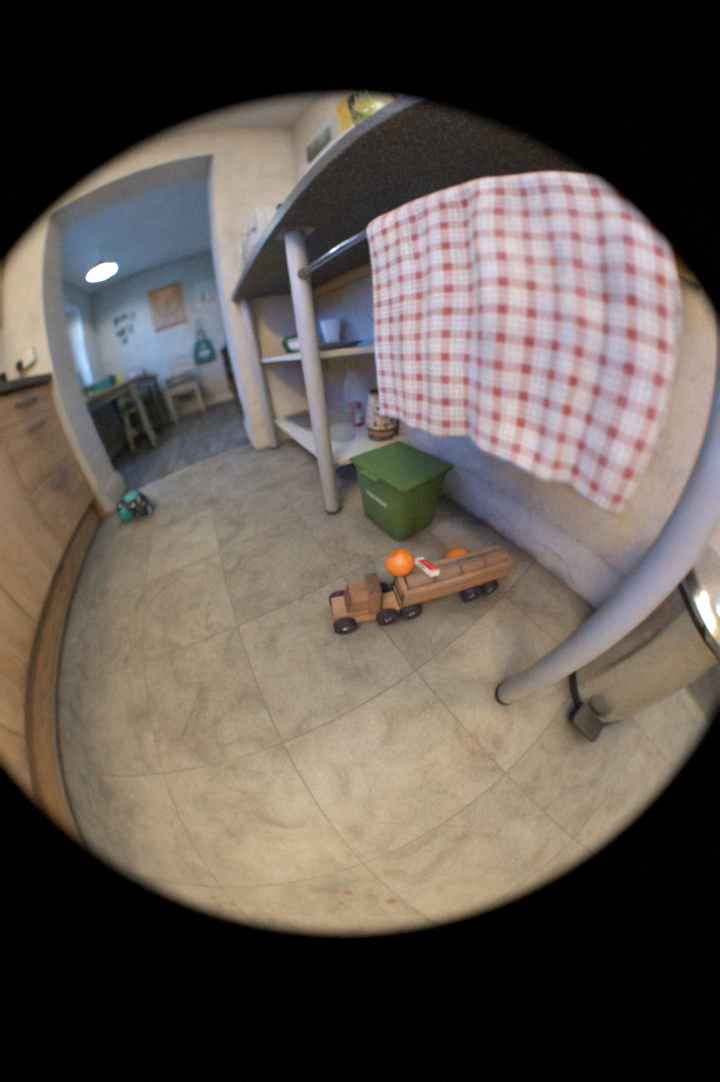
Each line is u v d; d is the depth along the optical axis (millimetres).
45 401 532
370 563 677
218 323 2573
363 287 724
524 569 582
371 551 712
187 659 471
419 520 704
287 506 928
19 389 326
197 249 1627
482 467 680
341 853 141
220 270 768
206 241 1514
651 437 84
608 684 203
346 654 482
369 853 138
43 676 269
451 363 237
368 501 761
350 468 1111
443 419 281
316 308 1064
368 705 390
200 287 2118
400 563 481
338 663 467
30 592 345
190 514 960
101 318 1572
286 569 688
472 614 513
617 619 132
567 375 133
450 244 142
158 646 492
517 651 415
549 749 221
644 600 103
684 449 142
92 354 1647
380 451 739
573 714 255
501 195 58
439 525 766
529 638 430
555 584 519
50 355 472
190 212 824
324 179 144
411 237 168
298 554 730
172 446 1844
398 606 528
